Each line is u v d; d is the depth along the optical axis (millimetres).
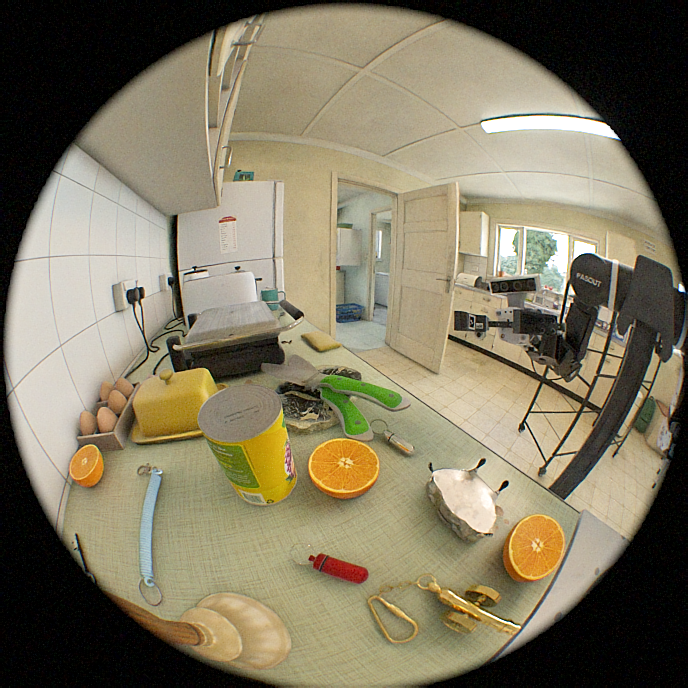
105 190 151
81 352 171
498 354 2436
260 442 138
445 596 67
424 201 1810
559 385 1685
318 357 486
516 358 2192
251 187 877
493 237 2519
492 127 679
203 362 344
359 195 3329
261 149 1242
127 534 69
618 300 136
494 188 1870
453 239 1661
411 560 114
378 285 5342
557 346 293
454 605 57
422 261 2083
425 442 253
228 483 181
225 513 146
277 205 997
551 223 1598
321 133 1276
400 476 206
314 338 555
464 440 248
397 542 134
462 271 3211
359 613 70
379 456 235
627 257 599
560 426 1198
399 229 2234
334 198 1776
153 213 492
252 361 384
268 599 75
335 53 303
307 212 1729
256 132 1092
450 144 1208
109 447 150
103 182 129
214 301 570
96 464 100
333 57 338
